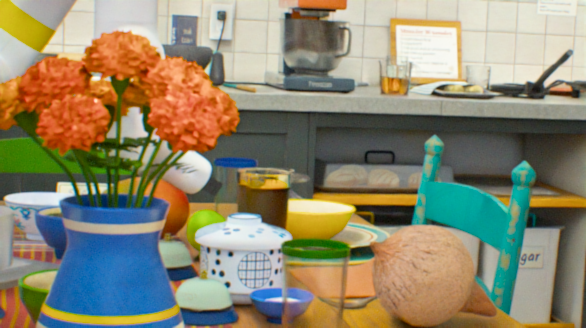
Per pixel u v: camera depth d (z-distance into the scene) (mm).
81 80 1006
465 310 1455
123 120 1492
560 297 4035
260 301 1396
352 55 4209
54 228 1688
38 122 1059
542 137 4216
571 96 4220
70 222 1022
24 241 1836
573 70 4412
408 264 1386
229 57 4107
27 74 1010
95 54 995
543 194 3770
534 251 3871
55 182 3401
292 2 3720
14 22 1639
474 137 4341
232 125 1079
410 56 4172
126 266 1019
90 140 952
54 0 1642
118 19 1525
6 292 1495
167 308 1039
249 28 4113
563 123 3744
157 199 1080
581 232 3888
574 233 3940
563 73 4404
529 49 4363
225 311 1414
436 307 1391
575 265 3926
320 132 4203
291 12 3902
